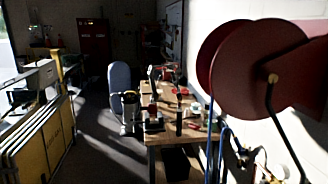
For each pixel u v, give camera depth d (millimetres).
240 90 825
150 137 1698
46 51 7360
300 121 961
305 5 917
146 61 5354
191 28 2740
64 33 7253
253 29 754
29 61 7287
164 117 2005
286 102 871
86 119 3978
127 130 3425
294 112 993
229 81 807
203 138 1714
